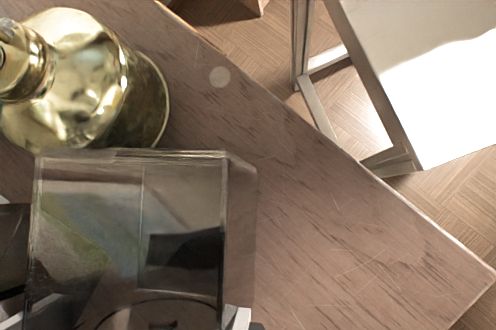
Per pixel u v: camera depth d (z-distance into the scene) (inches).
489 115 11.37
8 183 7.82
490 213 32.31
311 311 5.97
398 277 5.68
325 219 6.04
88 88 4.86
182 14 42.13
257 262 6.27
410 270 5.64
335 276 5.92
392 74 12.23
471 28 11.72
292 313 6.05
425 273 5.58
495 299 31.65
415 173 34.20
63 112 4.83
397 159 14.56
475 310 31.97
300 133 6.27
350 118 36.19
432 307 5.52
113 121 5.26
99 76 4.92
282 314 6.09
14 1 8.21
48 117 4.83
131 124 5.76
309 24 22.86
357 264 5.85
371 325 5.72
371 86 13.54
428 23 12.07
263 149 6.42
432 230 5.61
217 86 6.75
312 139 6.21
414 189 34.10
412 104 11.99
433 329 5.49
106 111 5.07
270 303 6.16
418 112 11.92
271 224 6.27
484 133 11.36
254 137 6.48
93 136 5.16
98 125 5.09
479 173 32.81
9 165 7.85
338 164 6.06
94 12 7.62
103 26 5.25
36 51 4.45
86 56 4.86
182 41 7.02
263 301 6.19
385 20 12.44
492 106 11.37
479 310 31.89
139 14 7.33
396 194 5.80
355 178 5.97
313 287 6.00
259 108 6.50
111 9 7.51
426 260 5.59
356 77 36.38
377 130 35.42
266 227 6.29
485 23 11.62
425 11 12.13
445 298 5.48
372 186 5.89
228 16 40.60
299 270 6.08
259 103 6.51
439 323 5.47
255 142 6.47
